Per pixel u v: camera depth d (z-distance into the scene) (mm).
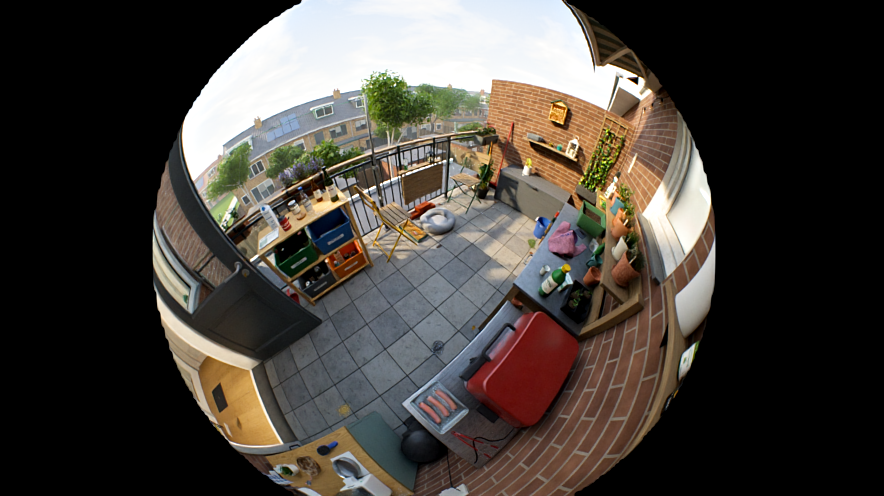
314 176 1207
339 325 1414
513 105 1941
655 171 398
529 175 2345
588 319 592
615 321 402
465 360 644
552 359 442
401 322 1480
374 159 1499
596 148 1406
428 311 1557
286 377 977
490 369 463
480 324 1467
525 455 247
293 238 1280
